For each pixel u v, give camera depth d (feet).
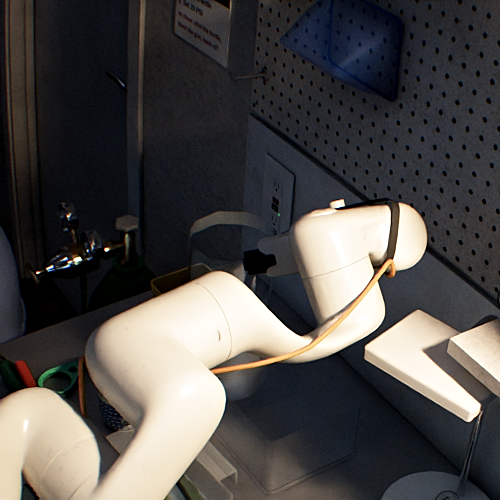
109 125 7.588
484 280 4.126
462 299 4.345
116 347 2.773
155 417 2.683
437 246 4.297
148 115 6.328
